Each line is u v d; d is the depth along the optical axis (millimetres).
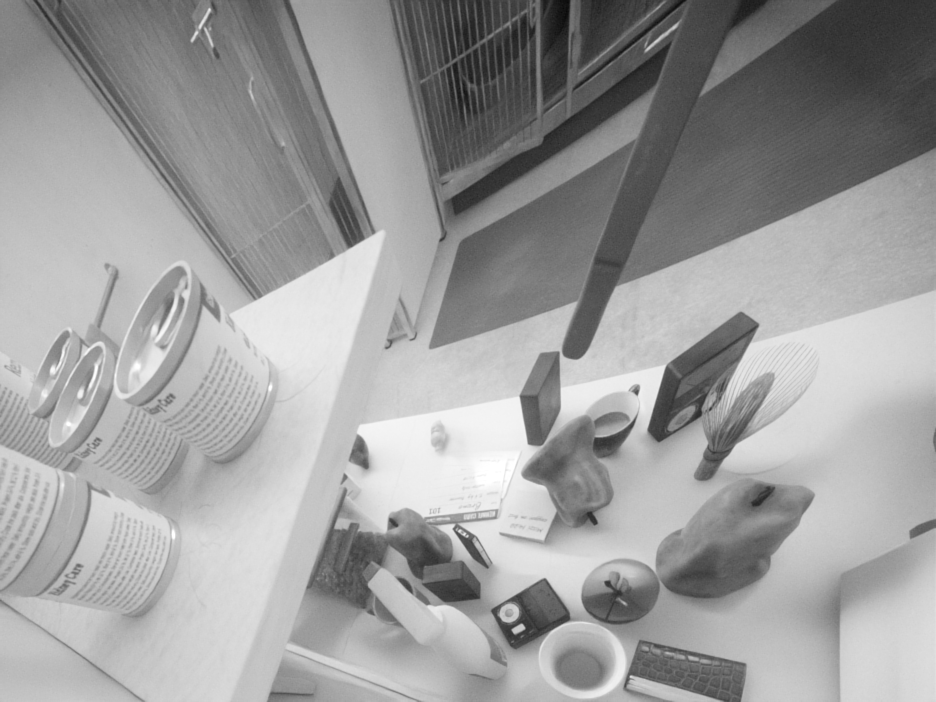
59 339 231
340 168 1521
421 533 448
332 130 1442
